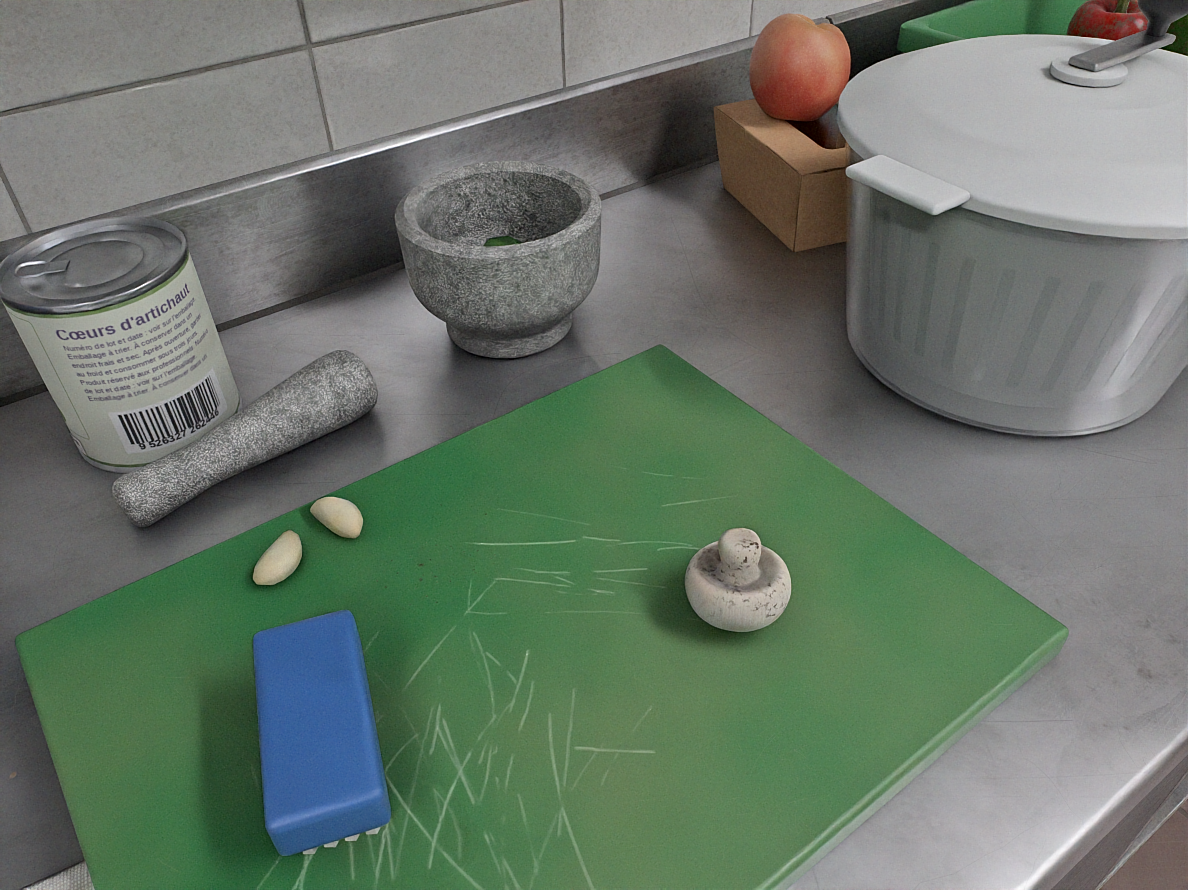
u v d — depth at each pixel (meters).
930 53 0.568
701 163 0.858
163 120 0.585
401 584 0.451
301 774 0.332
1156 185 0.439
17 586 0.485
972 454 0.547
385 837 0.354
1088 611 0.457
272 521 0.485
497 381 0.612
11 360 0.595
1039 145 0.462
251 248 0.649
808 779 0.370
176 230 0.533
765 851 0.348
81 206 0.583
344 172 0.659
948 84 0.520
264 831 0.357
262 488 0.538
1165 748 0.401
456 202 0.646
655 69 0.774
